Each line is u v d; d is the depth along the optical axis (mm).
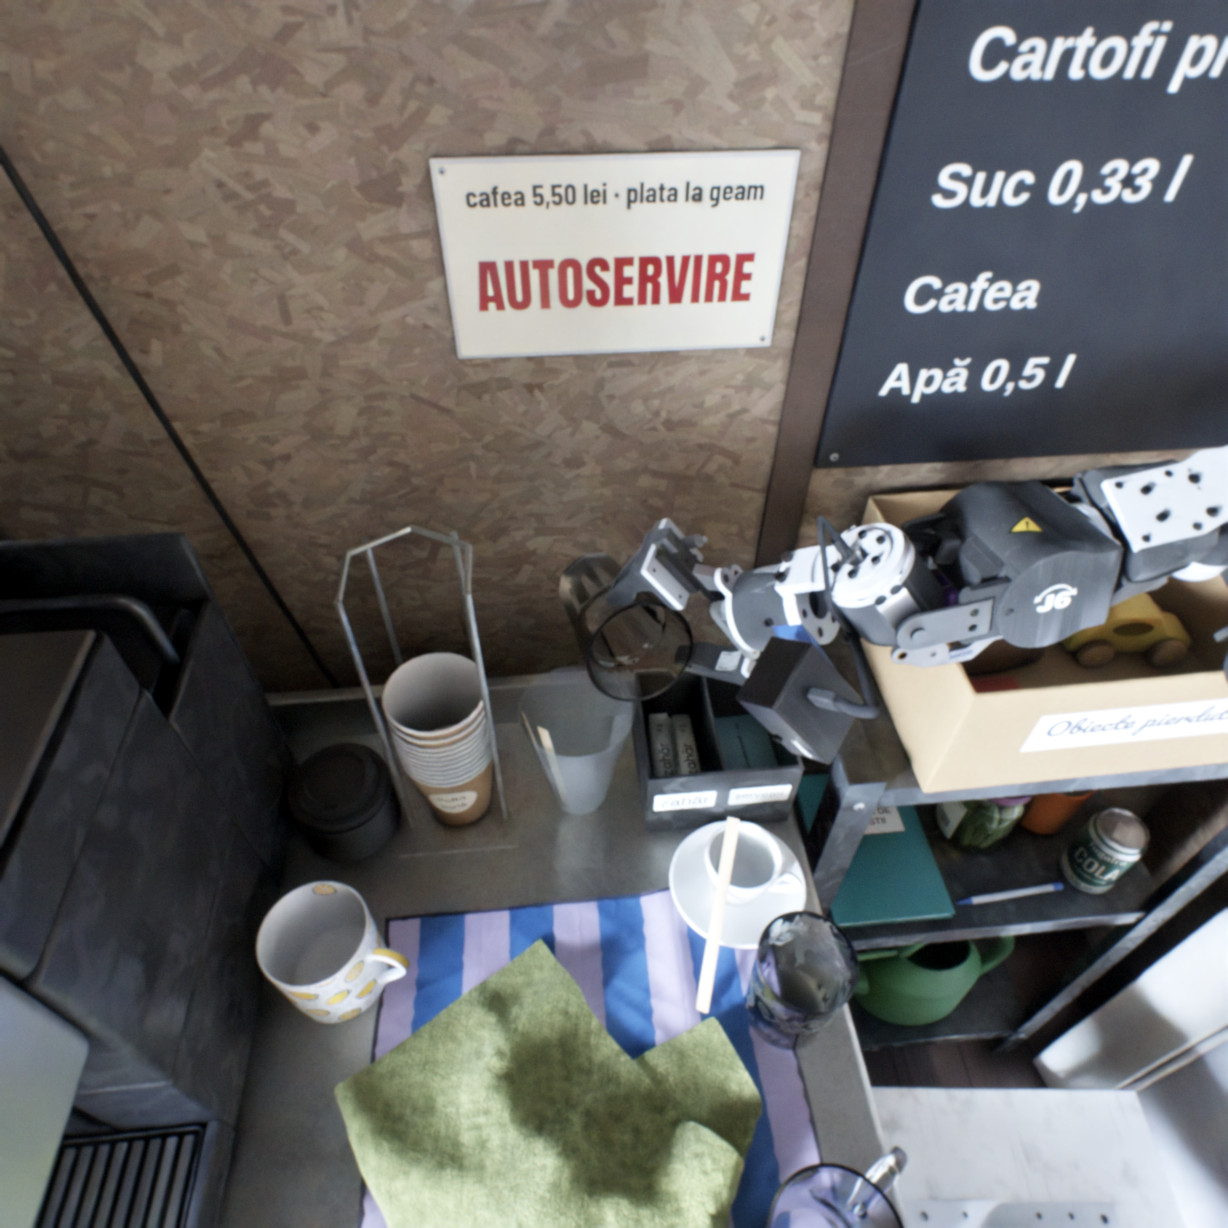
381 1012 651
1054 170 601
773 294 657
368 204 582
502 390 700
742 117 566
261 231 588
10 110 521
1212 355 731
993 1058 1442
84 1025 422
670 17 520
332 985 593
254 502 758
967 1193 914
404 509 781
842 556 481
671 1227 531
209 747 584
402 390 690
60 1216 545
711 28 527
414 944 688
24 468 708
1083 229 635
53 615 596
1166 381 747
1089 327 698
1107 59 552
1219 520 462
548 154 571
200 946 550
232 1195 569
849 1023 651
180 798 536
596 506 801
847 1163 586
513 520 804
